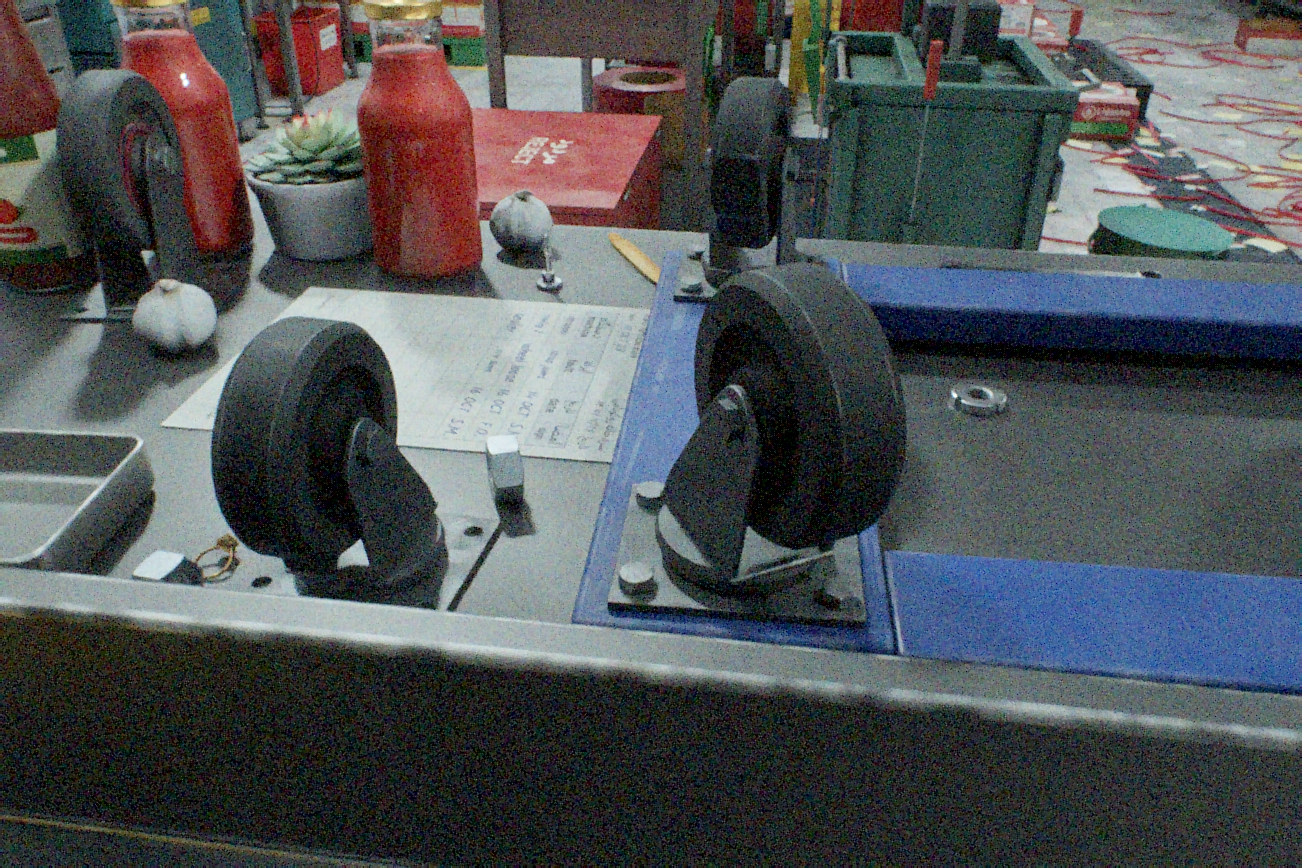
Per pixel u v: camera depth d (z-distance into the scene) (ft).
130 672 1.068
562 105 16.661
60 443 1.796
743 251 2.281
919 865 1.049
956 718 0.944
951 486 1.842
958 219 7.084
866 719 0.960
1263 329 2.182
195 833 1.192
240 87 14.175
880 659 0.987
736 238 2.040
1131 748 0.933
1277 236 11.641
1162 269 2.742
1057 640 1.320
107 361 2.237
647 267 2.694
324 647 1.012
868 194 7.083
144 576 1.451
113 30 11.474
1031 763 0.959
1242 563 1.657
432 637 1.009
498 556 1.658
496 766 1.063
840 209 7.062
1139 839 0.989
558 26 9.001
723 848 1.078
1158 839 0.985
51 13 10.417
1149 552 1.680
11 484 1.807
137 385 2.144
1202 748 0.922
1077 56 17.698
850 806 1.020
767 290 1.127
